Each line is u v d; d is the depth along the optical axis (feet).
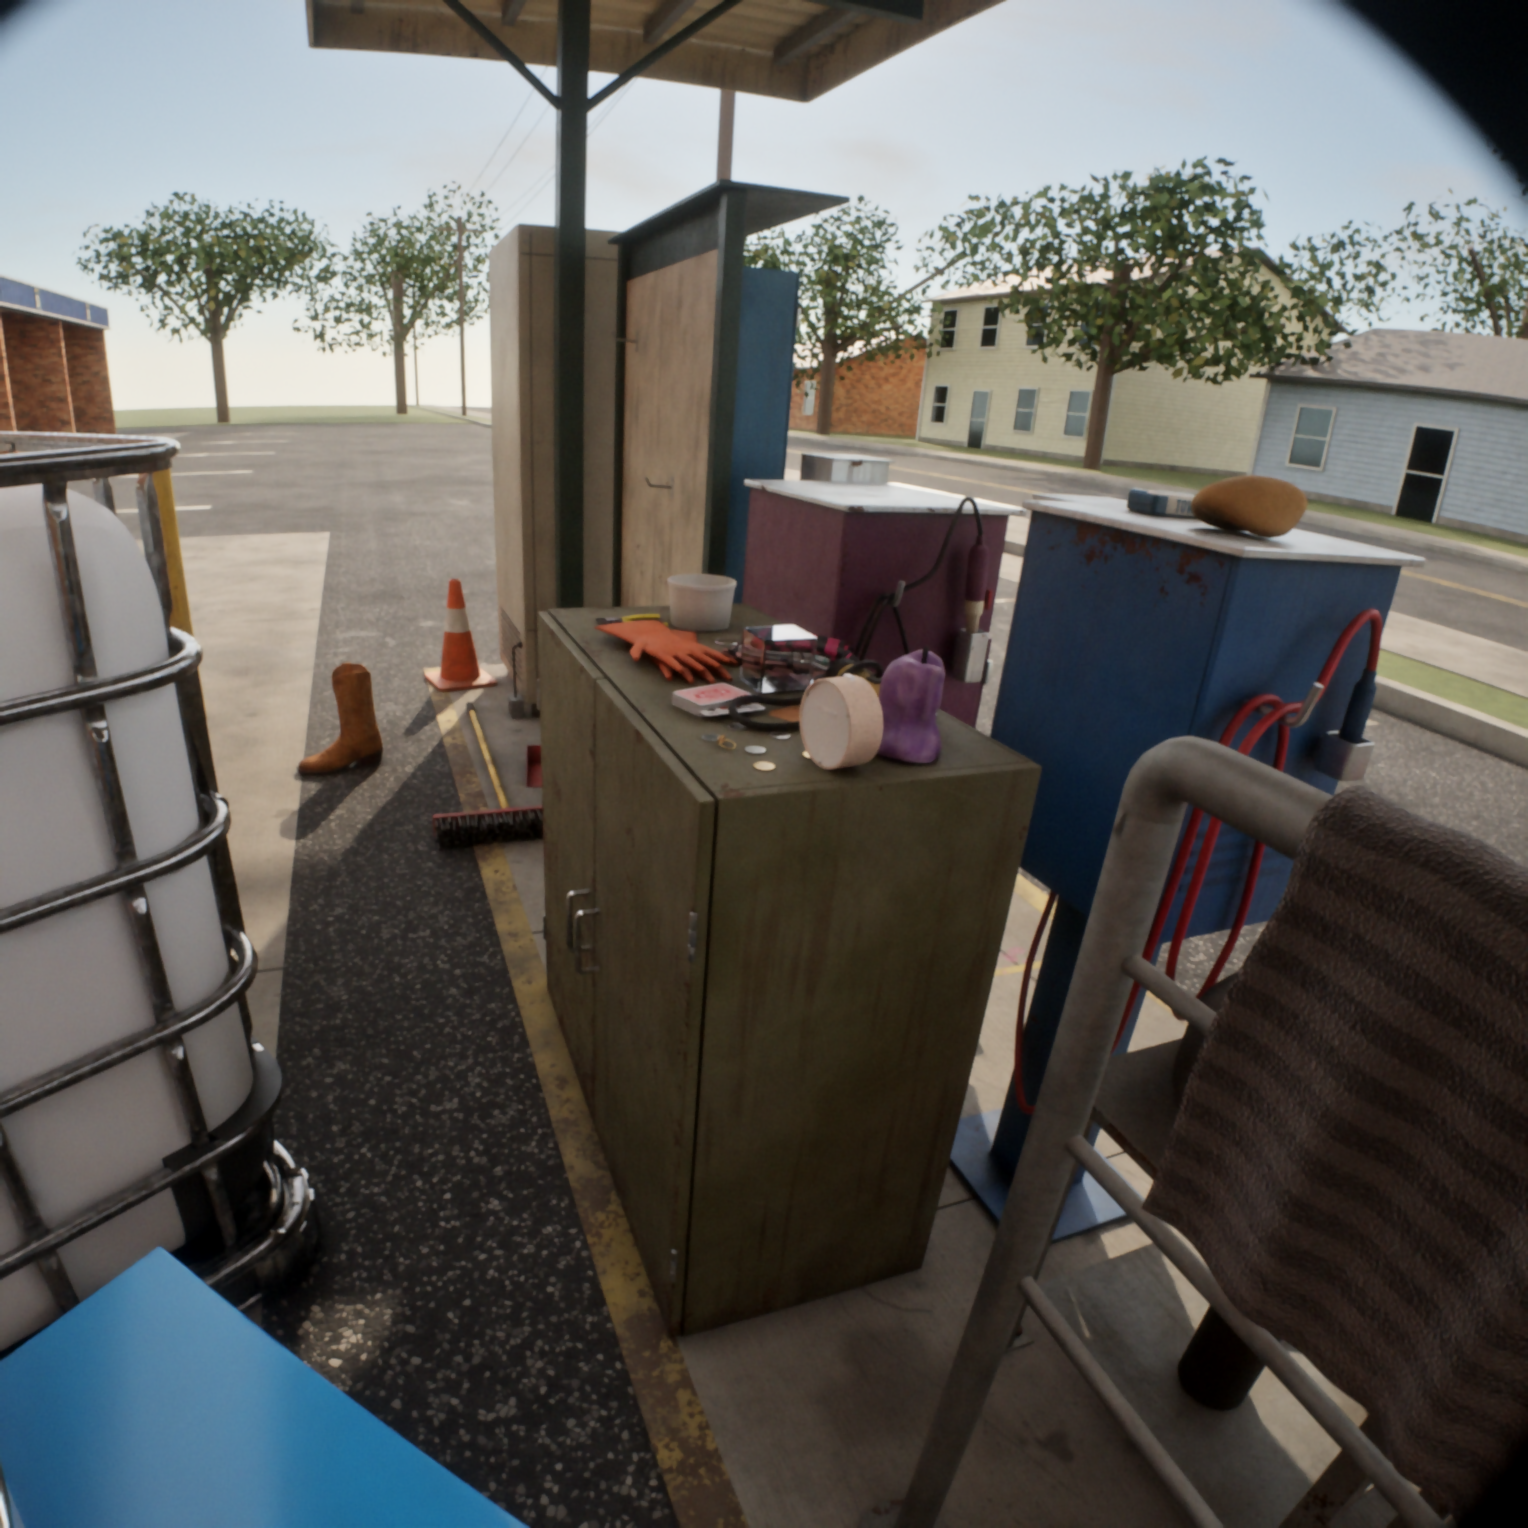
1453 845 1.323
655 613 5.547
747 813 3.088
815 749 3.343
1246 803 1.656
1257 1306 1.652
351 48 10.699
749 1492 3.562
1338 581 3.279
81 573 2.856
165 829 3.351
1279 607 3.229
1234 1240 1.711
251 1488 1.400
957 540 5.690
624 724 3.840
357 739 10.289
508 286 10.507
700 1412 3.883
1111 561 3.652
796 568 6.079
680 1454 3.703
